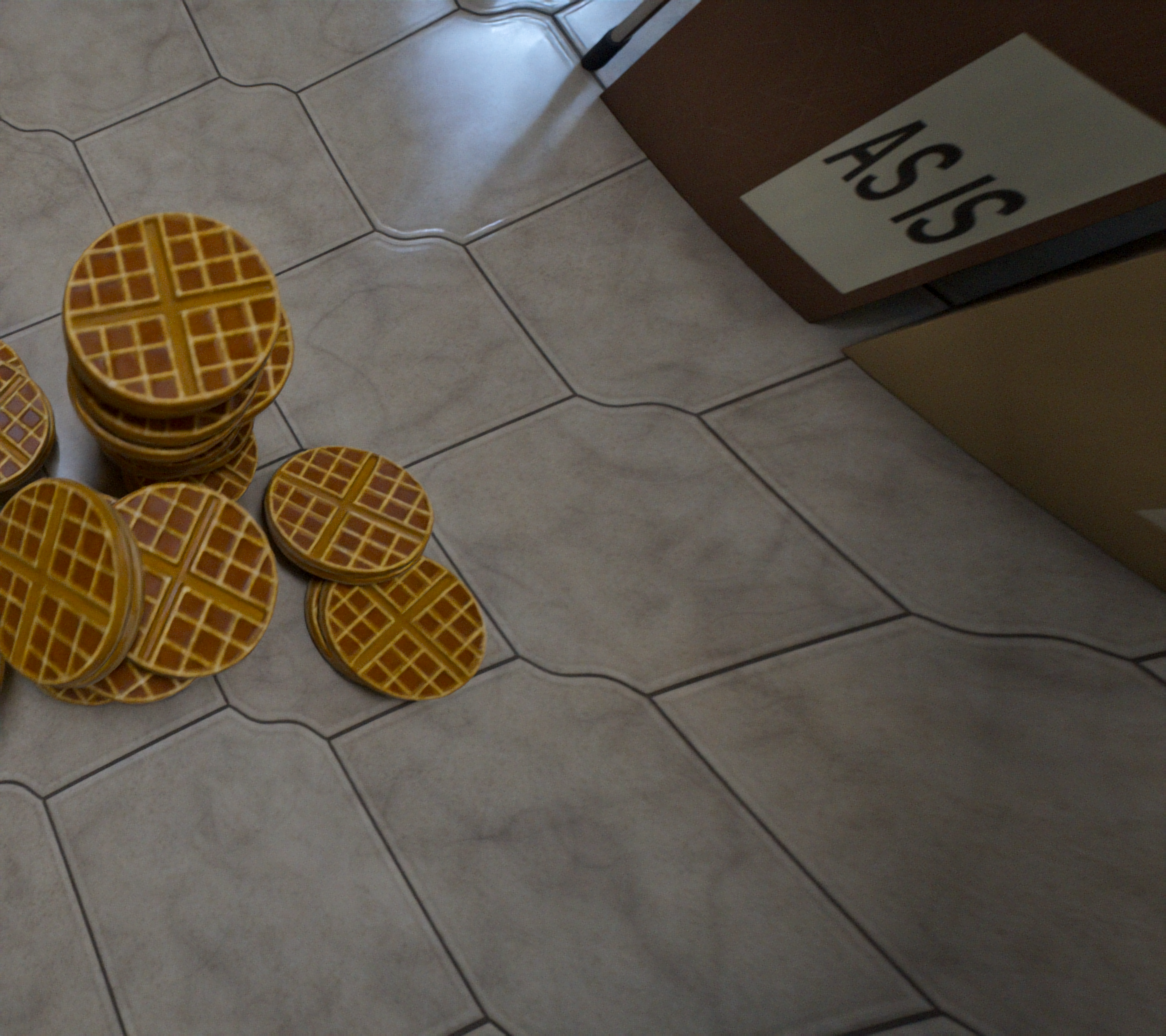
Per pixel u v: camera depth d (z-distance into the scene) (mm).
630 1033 477
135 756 510
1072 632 549
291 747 514
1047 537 566
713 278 625
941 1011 489
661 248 634
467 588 550
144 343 326
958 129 528
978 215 534
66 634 325
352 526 500
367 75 689
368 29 703
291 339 406
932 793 520
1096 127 496
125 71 693
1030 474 567
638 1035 477
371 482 518
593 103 675
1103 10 485
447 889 492
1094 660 544
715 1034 479
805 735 526
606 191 650
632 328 614
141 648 355
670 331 613
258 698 523
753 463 580
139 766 508
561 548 560
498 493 573
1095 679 541
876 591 554
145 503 378
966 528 567
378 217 648
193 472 502
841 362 603
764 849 507
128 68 694
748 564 558
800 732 527
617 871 499
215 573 369
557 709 526
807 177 583
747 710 530
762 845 507
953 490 575
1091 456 546
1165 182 489
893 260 567
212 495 381
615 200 648
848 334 609
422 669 497
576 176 655
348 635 502
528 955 484
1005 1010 491
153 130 675
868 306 615
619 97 663
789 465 580
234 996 472
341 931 483
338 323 618
